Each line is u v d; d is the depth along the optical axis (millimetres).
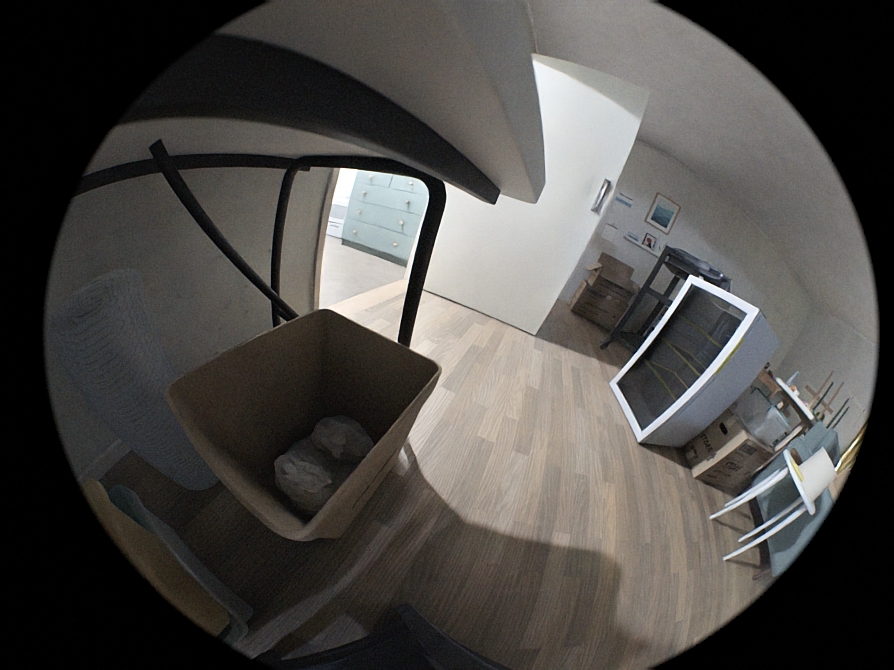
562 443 780
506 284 1434
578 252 1210
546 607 237
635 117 672
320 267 738
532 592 283
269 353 306
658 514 512
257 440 322
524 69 50
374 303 1249
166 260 235
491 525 456
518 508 515
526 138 111
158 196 143
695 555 291
